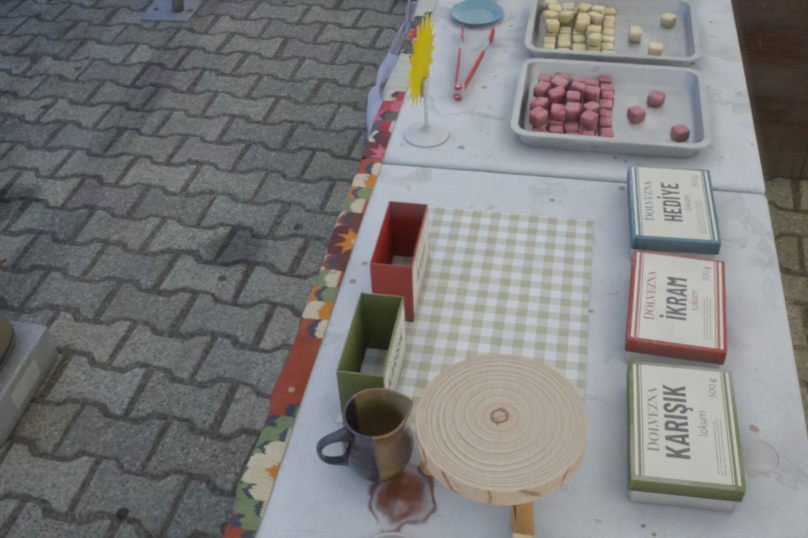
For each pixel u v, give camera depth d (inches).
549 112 68.30
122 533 76.33
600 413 47.41
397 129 67.48
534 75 71.43
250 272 100.12
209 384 88.36
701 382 46.01
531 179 62.41
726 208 59.37
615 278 54.87
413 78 61.14
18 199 111.45
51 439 83.91
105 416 85.86
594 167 63.16
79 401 87.32
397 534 42.10
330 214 106.99
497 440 41.04
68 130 122.34
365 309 49.28
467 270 55.80
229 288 98.12
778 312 52.27
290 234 104.57
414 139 66.01
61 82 131.85
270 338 92.44
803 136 104.70
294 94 126.73
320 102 124.98
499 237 57.96
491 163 63.93
